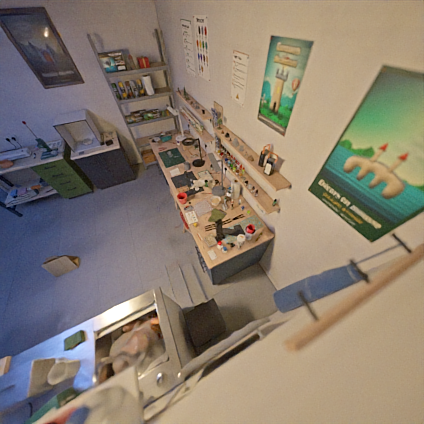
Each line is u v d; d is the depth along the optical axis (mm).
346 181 793
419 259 455
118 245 2371
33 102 2276
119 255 2278
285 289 1196
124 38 2230
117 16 2077
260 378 333
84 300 1942
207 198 1866
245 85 1177
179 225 2560
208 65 1520
